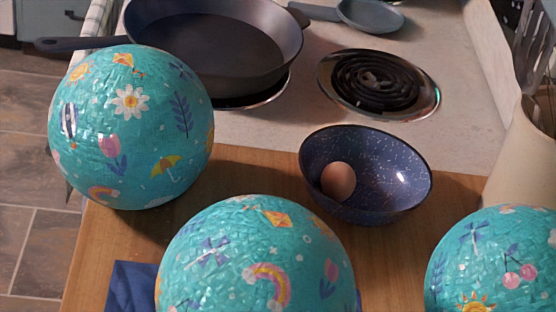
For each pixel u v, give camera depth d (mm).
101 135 810
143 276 852
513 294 711
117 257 868
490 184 991
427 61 1317
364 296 883
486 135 1181
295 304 655
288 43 1221
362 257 929
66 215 2179
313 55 1273
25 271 2009
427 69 1297
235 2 1278
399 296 892
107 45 1094
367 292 888
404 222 988
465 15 1450
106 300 820
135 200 852
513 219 752
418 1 1478
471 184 1067
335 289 681
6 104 2500
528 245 726
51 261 2047
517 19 1233
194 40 1215
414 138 1145
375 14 1401
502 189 963
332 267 685
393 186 1013
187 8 1272
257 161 1031
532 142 902
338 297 682
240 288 651
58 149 843
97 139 811
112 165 818
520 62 851
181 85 844
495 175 978
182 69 865
